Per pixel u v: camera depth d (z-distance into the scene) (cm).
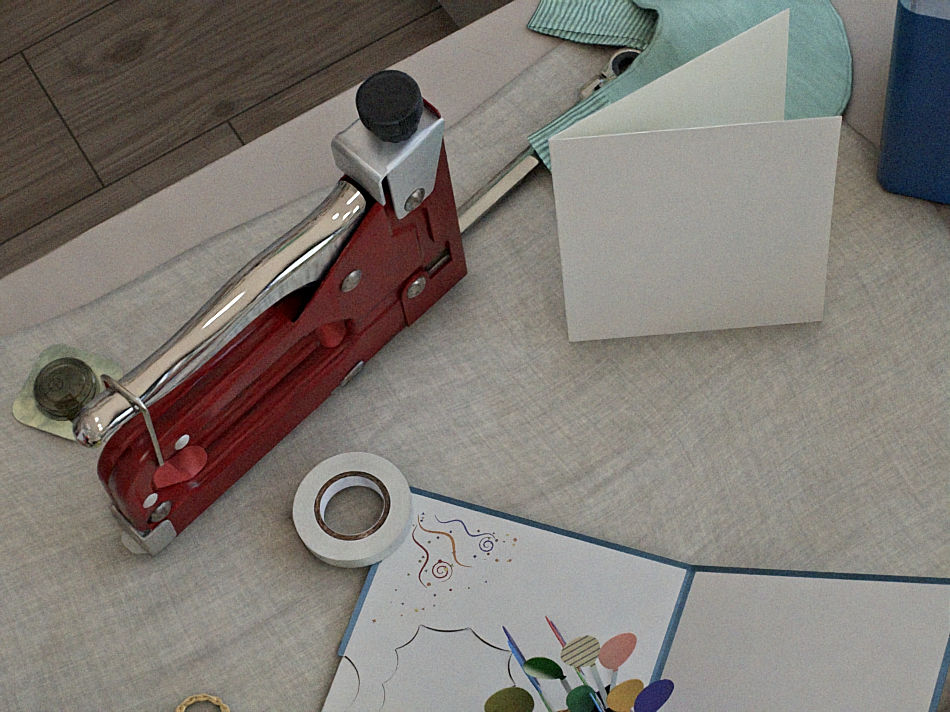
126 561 90.3
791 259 88.6
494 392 92.5
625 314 91.5
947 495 88.4
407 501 89.0
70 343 95.5
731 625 84.9
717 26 98.6
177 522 89.5
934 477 88.8
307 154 99.2
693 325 92.6
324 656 87.6
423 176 85.7
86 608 89.5
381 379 93.3
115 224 98.4
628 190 83.5
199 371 85.8
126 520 87.9
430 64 101.0
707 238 86.8
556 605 87.2
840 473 89.3
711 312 91.7
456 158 98.2
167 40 207.6
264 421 90.0
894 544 87.6
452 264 92.9
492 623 87.1
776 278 89.7
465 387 92.8
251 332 86.4
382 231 86.6
